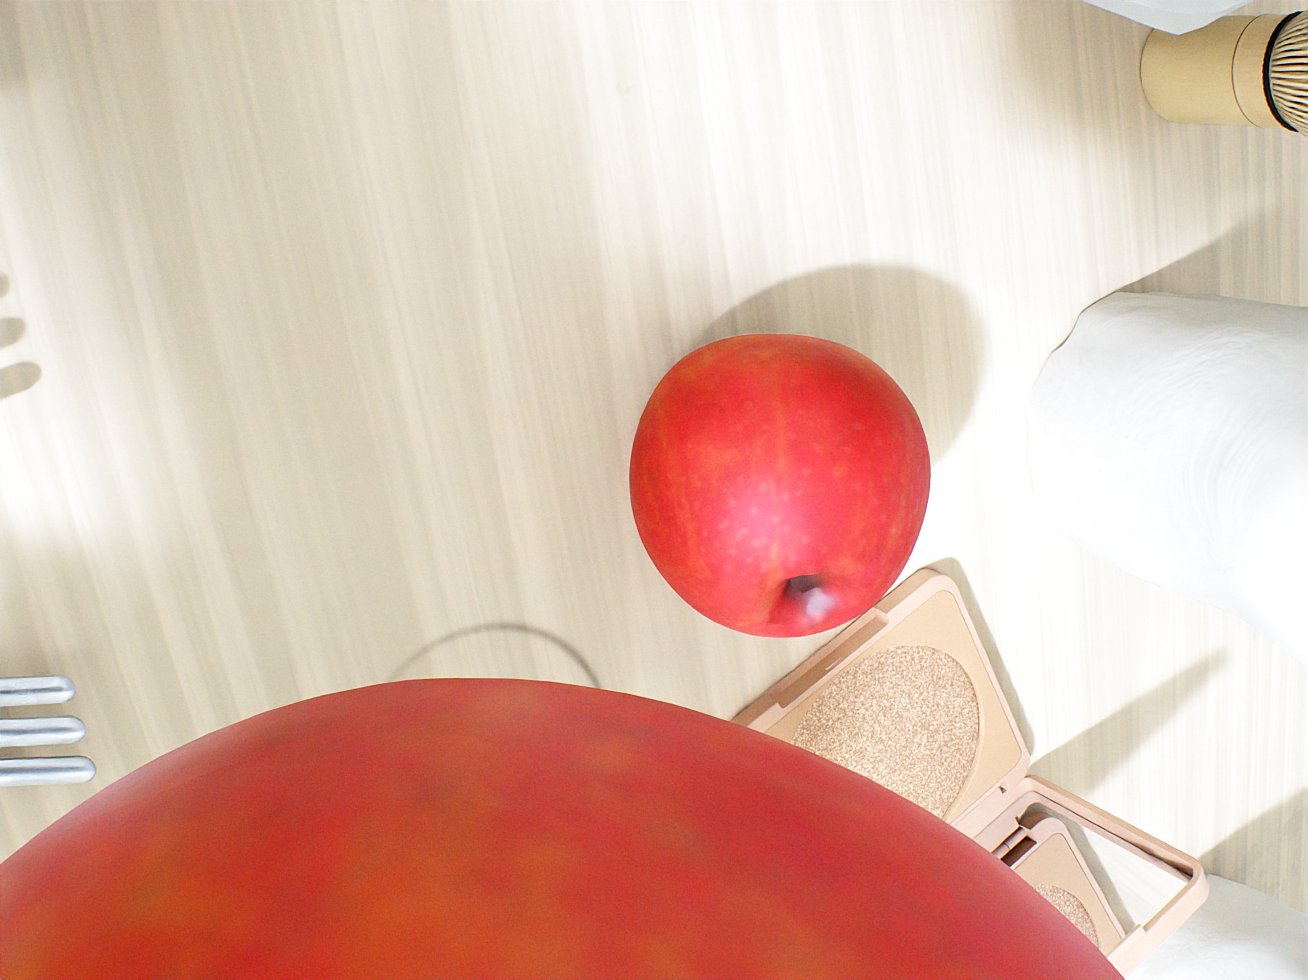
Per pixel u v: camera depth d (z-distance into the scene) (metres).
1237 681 0.422
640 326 0.296
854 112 0.308
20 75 0.228
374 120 0.260
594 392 0.295
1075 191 0.343
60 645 0.254
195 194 0.247
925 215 0.323
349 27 0.253
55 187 0.235
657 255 0.294
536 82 0.273
